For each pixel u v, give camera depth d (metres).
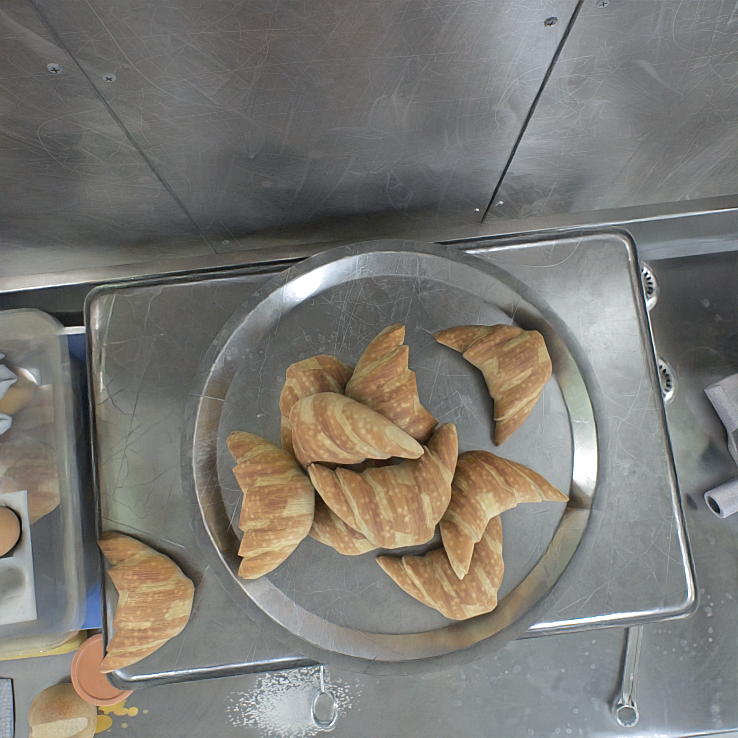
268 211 0.636
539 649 0.795
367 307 0.645
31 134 0.457
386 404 0.556
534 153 0.581
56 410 0.701
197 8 0.356
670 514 0.618
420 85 0.454
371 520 0.532
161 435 0.628
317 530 0.583
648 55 0.451
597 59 0.449
